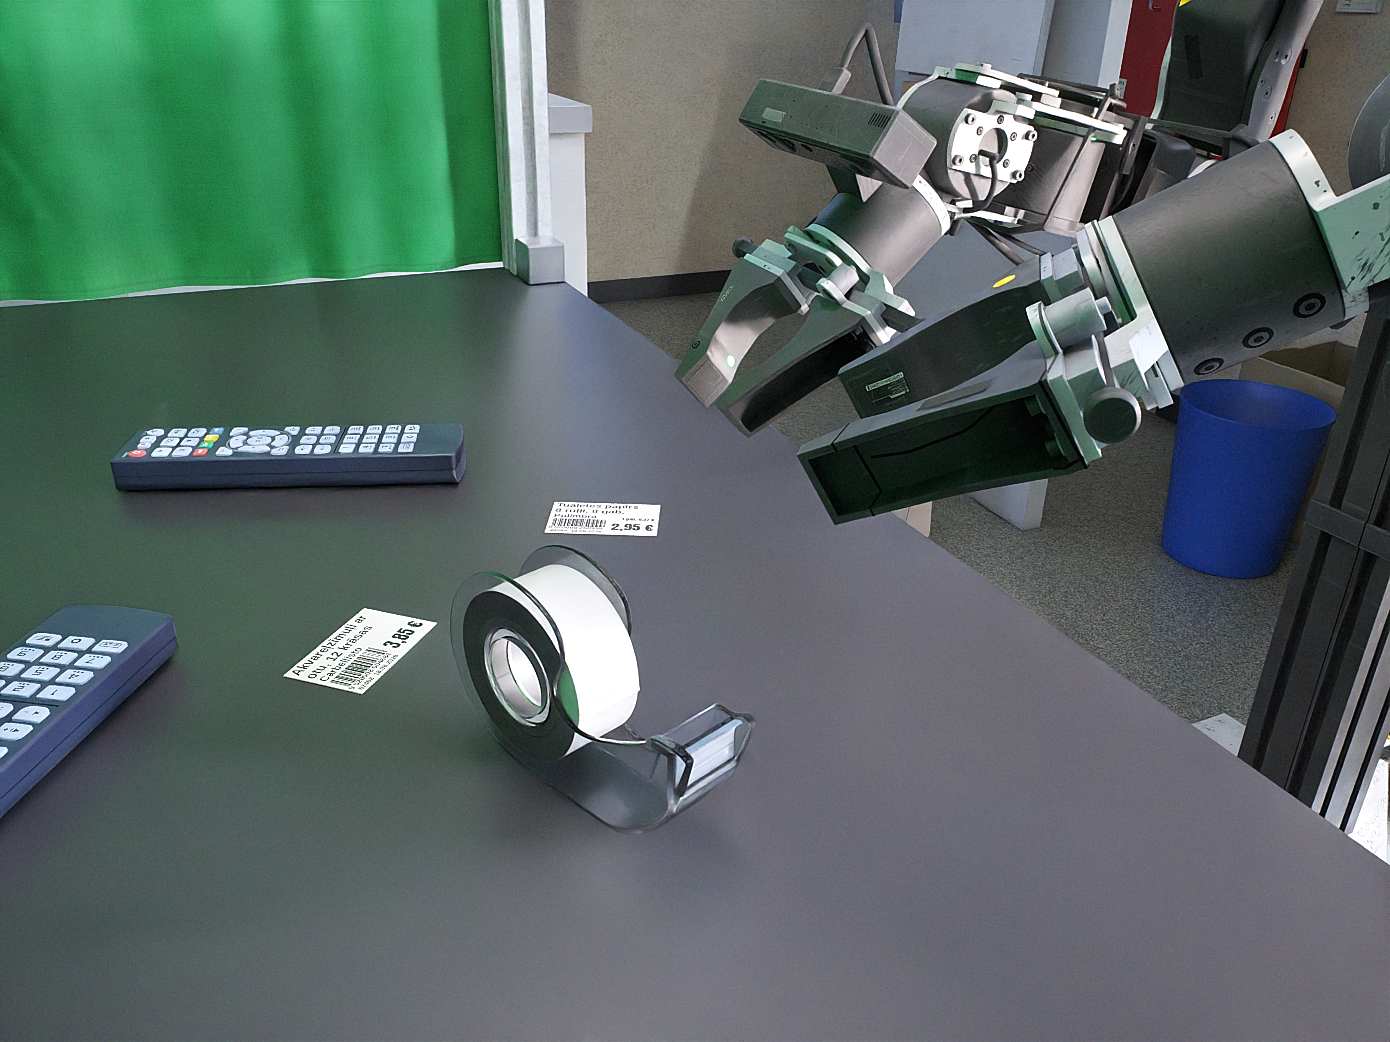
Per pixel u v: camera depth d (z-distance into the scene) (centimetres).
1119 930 34.6
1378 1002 32.4
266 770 40.5
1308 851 38.0
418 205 104.4
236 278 100.6
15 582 52.1
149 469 60.2
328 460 61.1
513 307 96.7
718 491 63.3
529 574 39.8
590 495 62.4
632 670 38.7
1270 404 234.8
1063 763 42.0
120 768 40.4
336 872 36.0
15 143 89.2
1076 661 48.4
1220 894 36.1
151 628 44.9
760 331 63.0
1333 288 30.2
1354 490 67.3
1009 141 58.5
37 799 38.8
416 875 36.0
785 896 35.6
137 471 60.2
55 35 87.5
